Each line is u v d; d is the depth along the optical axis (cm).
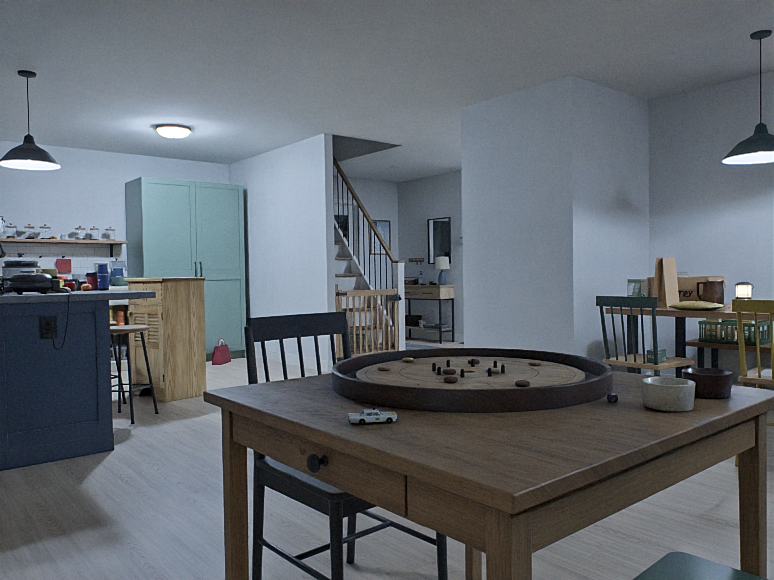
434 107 538.6
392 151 730.7
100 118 557.4
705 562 116.6
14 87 463.1
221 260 733.1
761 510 132.3
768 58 426.0
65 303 344.5
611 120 490.7
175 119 565.3
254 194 748.3
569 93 457.5
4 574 211.9
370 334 702.5
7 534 245.0
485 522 82.3
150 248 680.2
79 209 686.7
